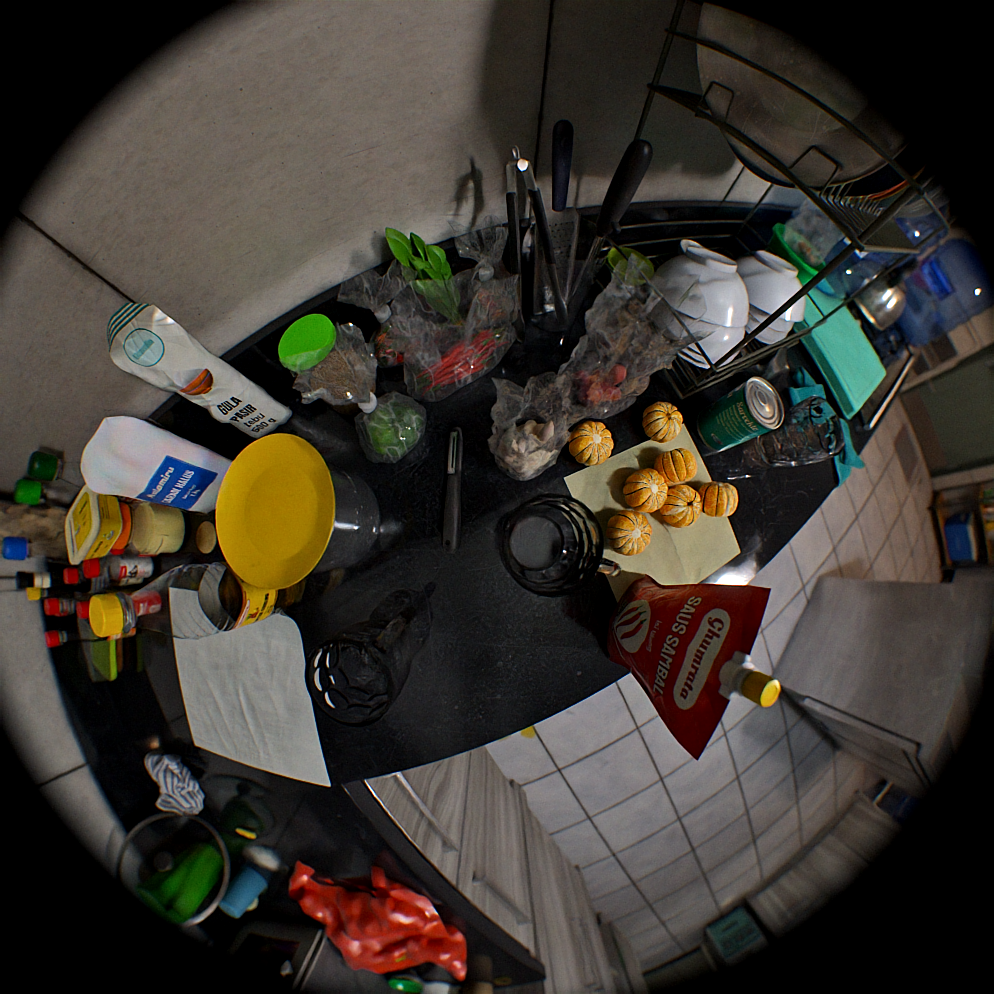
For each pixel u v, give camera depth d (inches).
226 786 10.98
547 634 13.54
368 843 10.66
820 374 16.51
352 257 11.42
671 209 14.13
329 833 10.70
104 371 7.50
